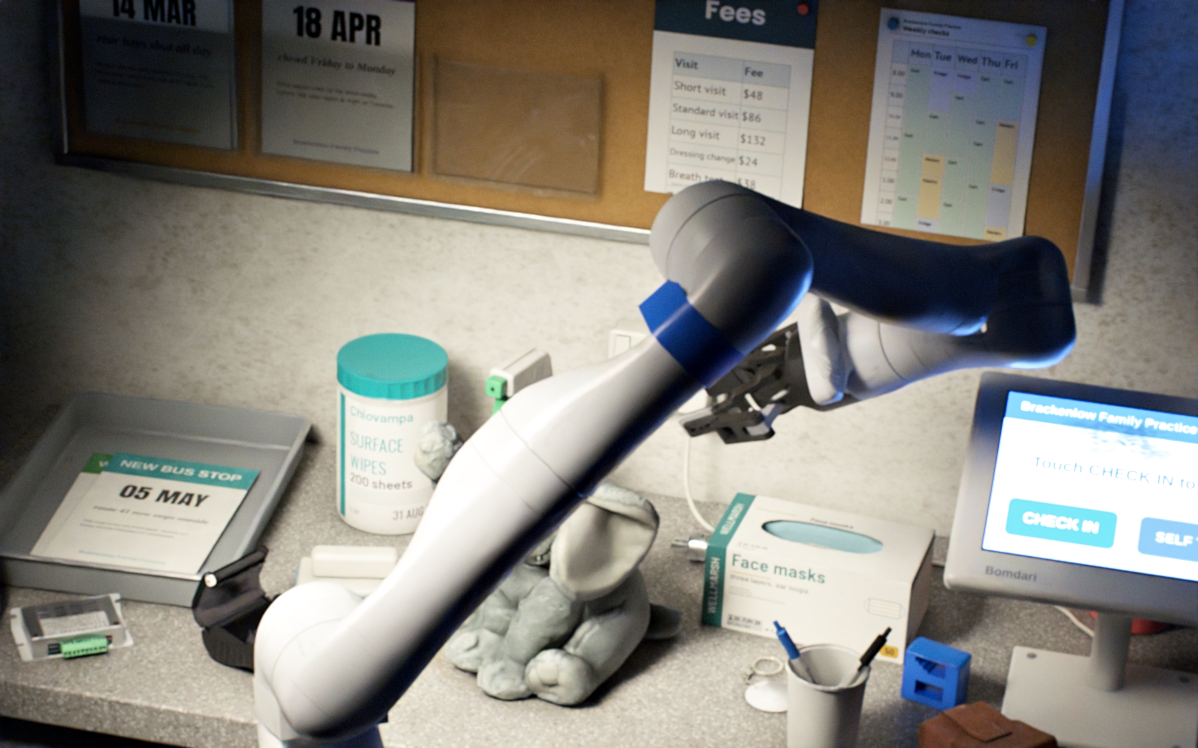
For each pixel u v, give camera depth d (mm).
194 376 2954
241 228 2865
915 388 2778
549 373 2702
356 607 2146
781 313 2089
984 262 2240
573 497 2097
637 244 2776
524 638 2525
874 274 2181
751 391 2439
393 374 2730
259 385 2941
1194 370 2706
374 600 2091
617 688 2573
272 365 2927
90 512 2792
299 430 2920
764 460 2850
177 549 2737
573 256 2797
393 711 2525
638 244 2776
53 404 3007
